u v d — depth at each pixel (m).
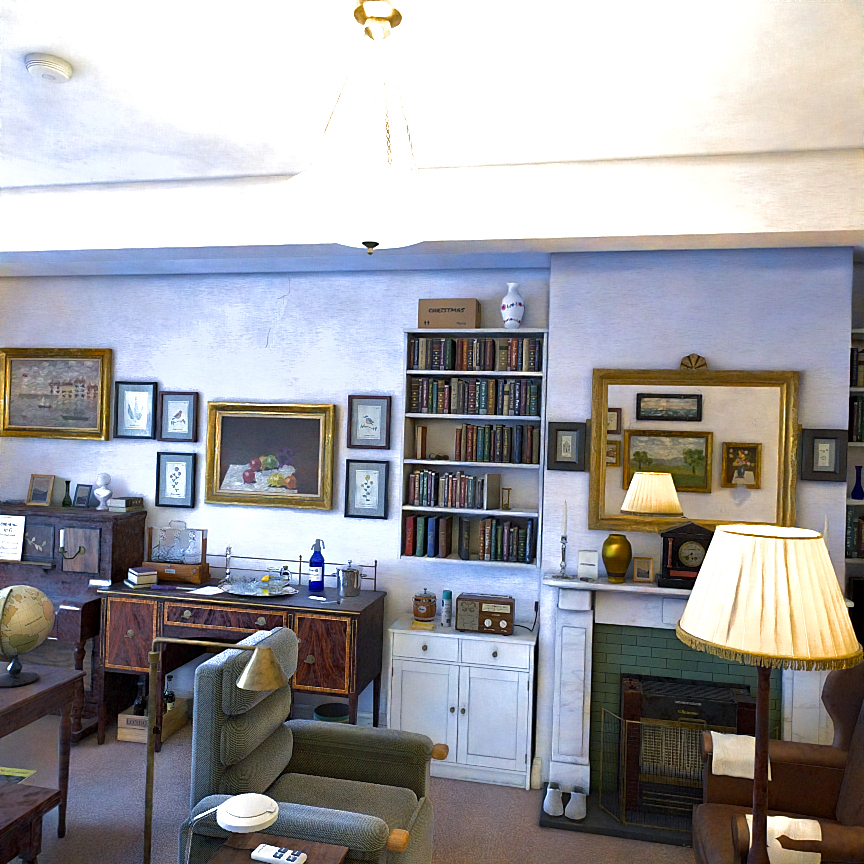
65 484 4.935
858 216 2.445
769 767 2.913
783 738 3.581
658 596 3.719
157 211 2.993
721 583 1.911
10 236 3.138
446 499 4.185
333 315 4.553
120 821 3.434
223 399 4.701
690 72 1.980
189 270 4.662
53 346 4.969
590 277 3.885
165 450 4.782
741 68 1.950
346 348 4.532
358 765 2.983
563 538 3.772
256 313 4.661
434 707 3.983
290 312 4.613
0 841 2.022
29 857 2.181
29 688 3.104
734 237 2.581
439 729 3.975
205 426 4.725
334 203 1.585
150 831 2.143
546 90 2.108
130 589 4.255
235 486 4.657
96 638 4.491
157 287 4.811
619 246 2.748
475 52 1.912
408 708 4.013
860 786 2.685
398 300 4.467
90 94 2.227
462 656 3.948
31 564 4.513
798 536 1.861
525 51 1.900
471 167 2.722
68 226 3.079
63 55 1.997
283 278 4.626
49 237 3.098
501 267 4.307
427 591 4.258
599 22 1.757
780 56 1.884
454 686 3.954
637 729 3.596
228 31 1.850
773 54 1.876
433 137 2.465
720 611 1.886
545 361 4.026
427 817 2.769
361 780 2.979
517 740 3.880
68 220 3.079
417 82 2.085
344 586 4.233
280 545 4.605
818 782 2.880
